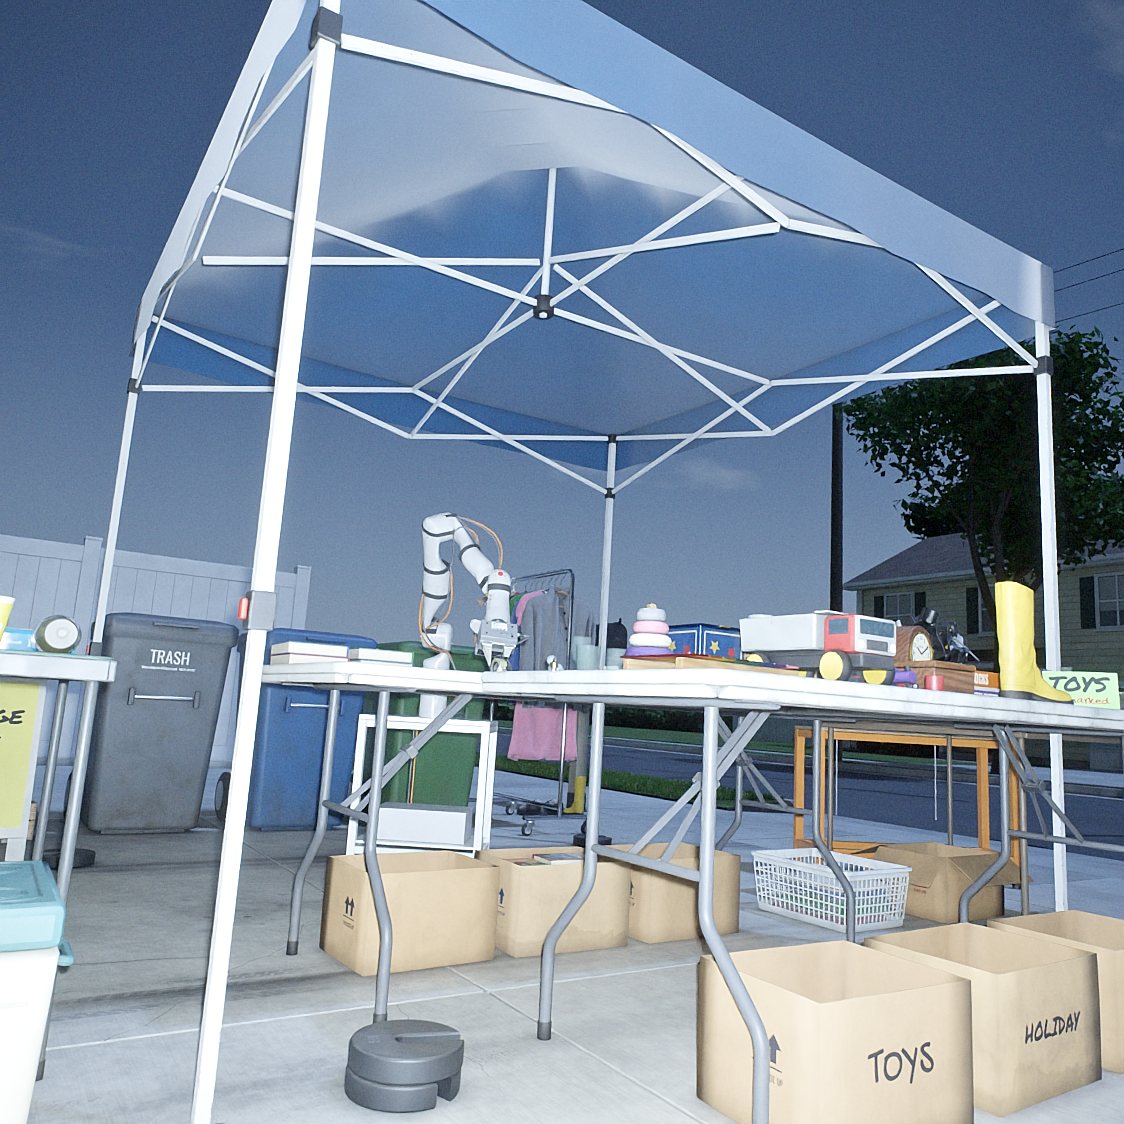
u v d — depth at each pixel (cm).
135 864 340.4
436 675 190.4
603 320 404.1
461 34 228.2
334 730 231.4
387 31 221.2
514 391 448.4
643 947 261.4
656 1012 204.2
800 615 167.9
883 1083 143.9
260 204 275.7
